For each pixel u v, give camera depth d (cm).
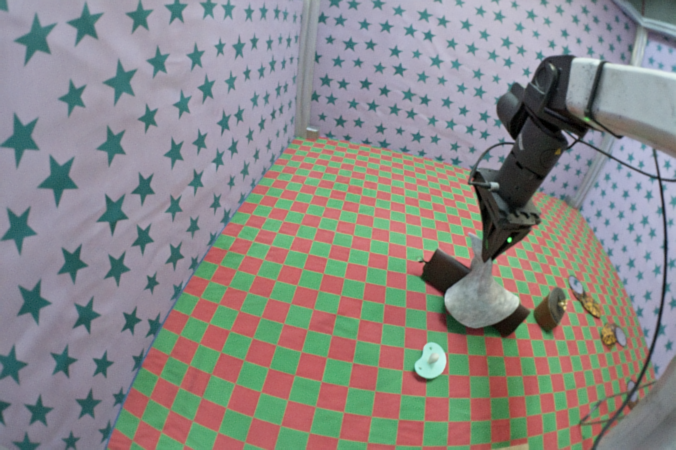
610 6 27.6
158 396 24.9
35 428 6.6
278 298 40.1
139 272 27.6
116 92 17.7
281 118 68.8
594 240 64.1
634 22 24.8
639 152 44.0
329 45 67.1
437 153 84.2
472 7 50.1
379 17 58.8
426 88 70.6
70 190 15.4
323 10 59.7
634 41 30.0
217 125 39.5
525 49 53.3
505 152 77.5
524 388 30.0
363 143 87.3
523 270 50.1
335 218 56.1
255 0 35.1
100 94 15.8
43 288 12.7
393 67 68.5
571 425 23.0
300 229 52.4
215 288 39.7
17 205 9.4
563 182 77.4
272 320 37.1
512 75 60.2
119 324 23.8
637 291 41.7
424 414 28.2
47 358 11.8
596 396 25.7
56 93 10.7
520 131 26.1
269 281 42.3
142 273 28.2
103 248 20.9
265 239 49.3
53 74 9.5
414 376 32.5
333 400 29.3
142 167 25.2
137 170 24.4
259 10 38.0
